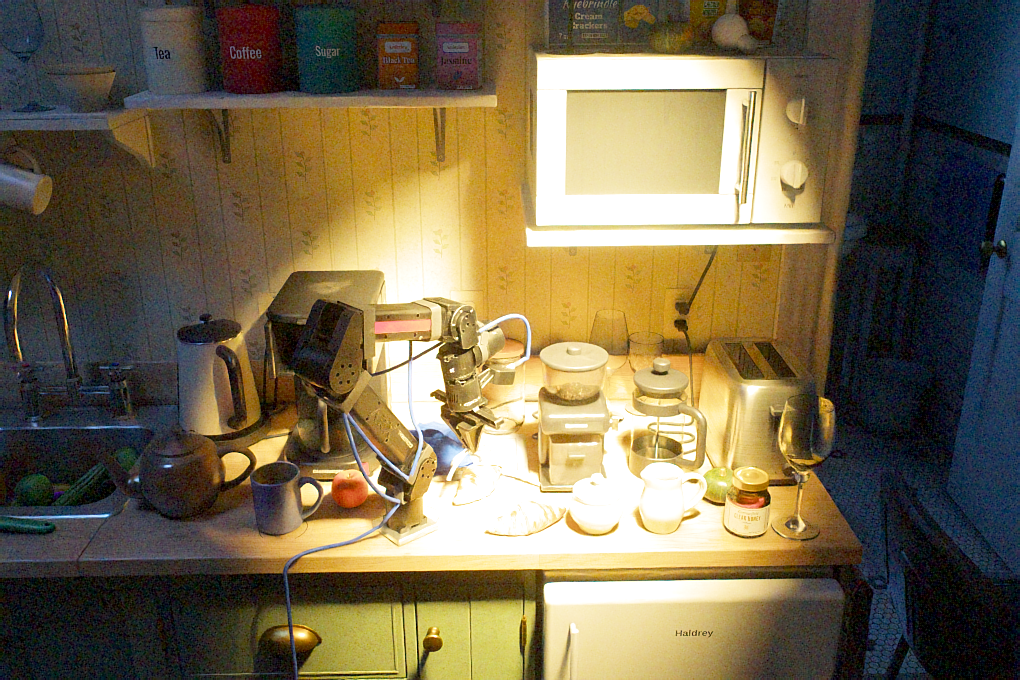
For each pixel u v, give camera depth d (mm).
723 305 1971
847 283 4195
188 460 1531
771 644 1504
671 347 2003
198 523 1554
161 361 1949
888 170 4013
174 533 1526
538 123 1436
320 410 1604
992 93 3337
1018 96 3173
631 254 1926
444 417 1585
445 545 1491
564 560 1479
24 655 1566
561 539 1506
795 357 1720
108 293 1931
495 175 1860
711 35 1523
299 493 1522
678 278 1947
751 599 1473
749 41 1452
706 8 1545
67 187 1850
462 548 1483
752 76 1417
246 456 1596
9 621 1533
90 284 1923
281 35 1755
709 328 1989
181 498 1529
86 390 1897
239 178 1851
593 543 1495
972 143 3438
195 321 1833
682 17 1575
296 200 1869
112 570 1467
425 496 1632
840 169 1855
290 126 1816
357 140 1829
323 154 1837
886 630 2671
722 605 1475
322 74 1626
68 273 1914
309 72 1631
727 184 1477
